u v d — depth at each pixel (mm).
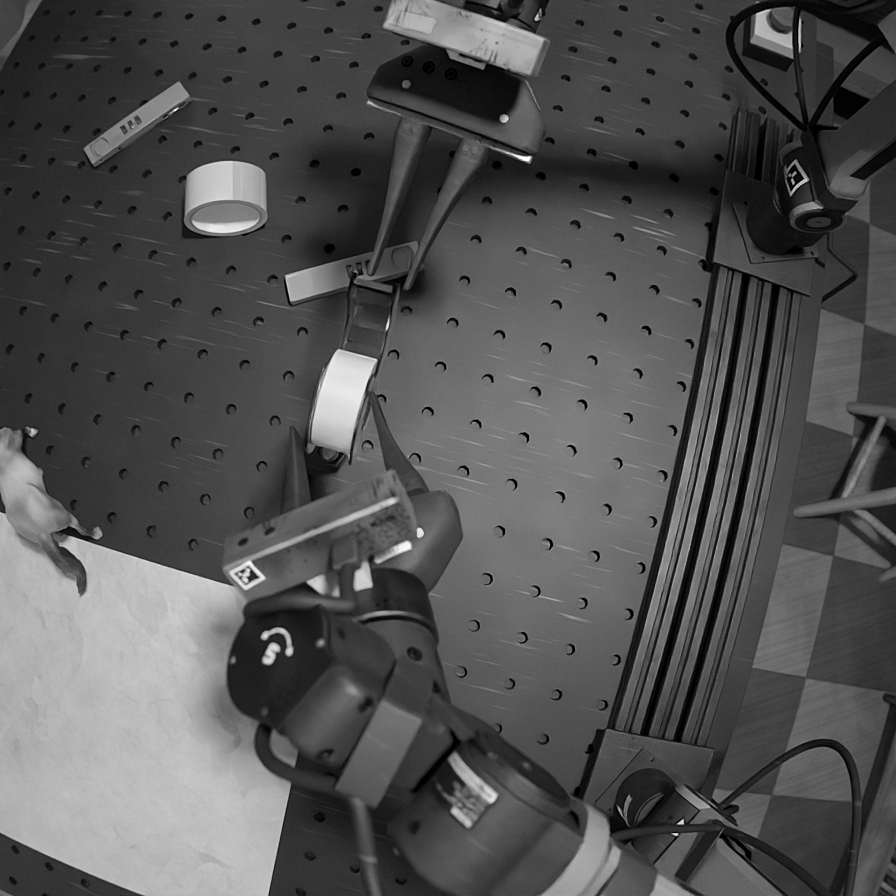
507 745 309
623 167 838
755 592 785
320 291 802
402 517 336
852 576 1640
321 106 846
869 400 1689
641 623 758
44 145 845
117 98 851
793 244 755
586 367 810
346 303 817
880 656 1616
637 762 722
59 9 874
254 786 757
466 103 433
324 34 860
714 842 522
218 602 780
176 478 795
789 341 783
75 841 745
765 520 794
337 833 752
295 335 813
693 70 856
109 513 792
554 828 270
